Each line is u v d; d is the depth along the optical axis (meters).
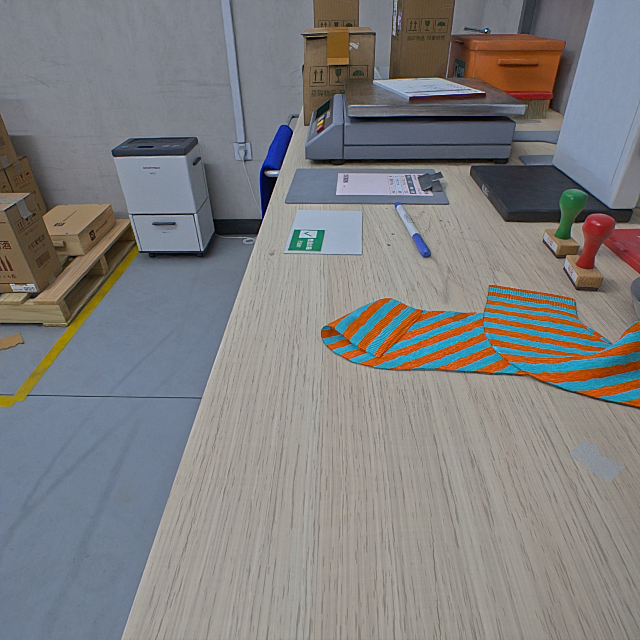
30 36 1.932
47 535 1.069
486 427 0.311
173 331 1.740
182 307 1.876
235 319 0.424
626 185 0.558
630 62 0.530
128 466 1.231
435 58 1.143
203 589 0.228
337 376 0.357
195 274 2.103
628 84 0.534
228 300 1.913
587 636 0.206
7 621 0.914
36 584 0.975
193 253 2.282
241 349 0.387
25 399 1.450
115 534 1.070
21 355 1.636
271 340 0.397
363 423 0.317
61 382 1.514
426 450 0.296
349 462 0.290
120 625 0.908
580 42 1.082
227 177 2.281
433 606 0.219
